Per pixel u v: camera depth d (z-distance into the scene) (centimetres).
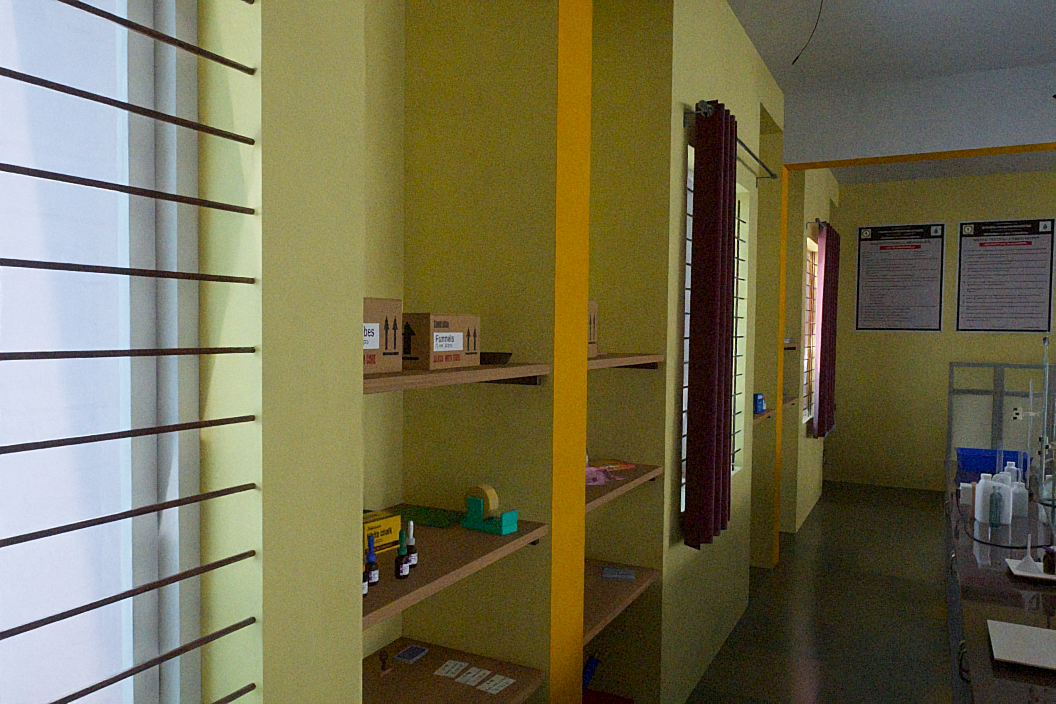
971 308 848.7
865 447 903.4
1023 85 496.8
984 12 413.7
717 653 426.5
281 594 134.4
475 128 239.3
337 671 148.0
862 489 872.4
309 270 138.2
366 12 233.4
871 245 892.7
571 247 238.0
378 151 240.4
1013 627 225.5
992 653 214.0
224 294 132.5
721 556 429.7
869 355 898.4
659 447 331.8
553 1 225.9
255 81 127.6
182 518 133.6
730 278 363.2
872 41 457.1
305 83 136.0
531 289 232.1
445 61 243.6
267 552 131.3
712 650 417.3
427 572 184.5
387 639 251.7
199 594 137.2
